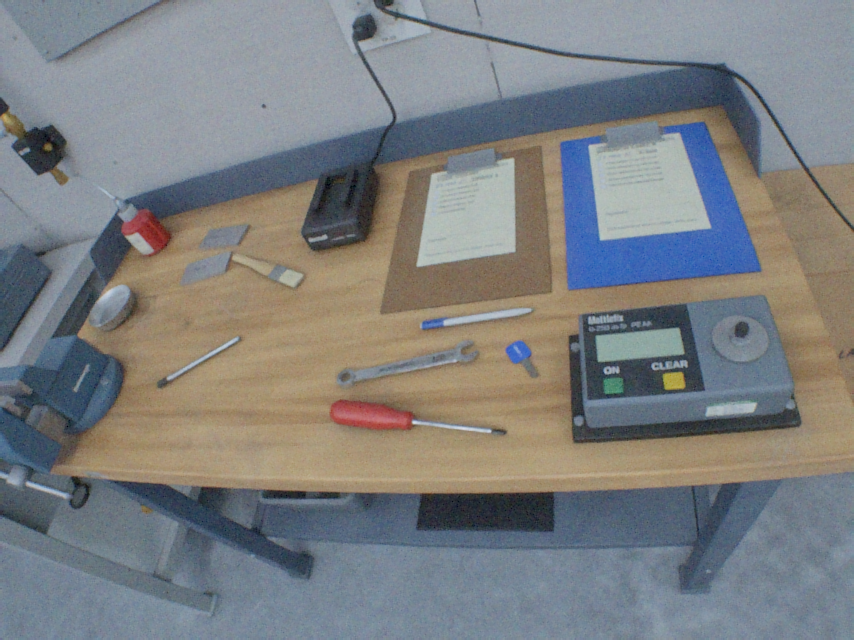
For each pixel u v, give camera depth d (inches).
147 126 36.89
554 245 26.90
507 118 32.95
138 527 55.83
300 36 30.56
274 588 56.44
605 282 24.25
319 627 52.19
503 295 25.71
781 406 17.07
